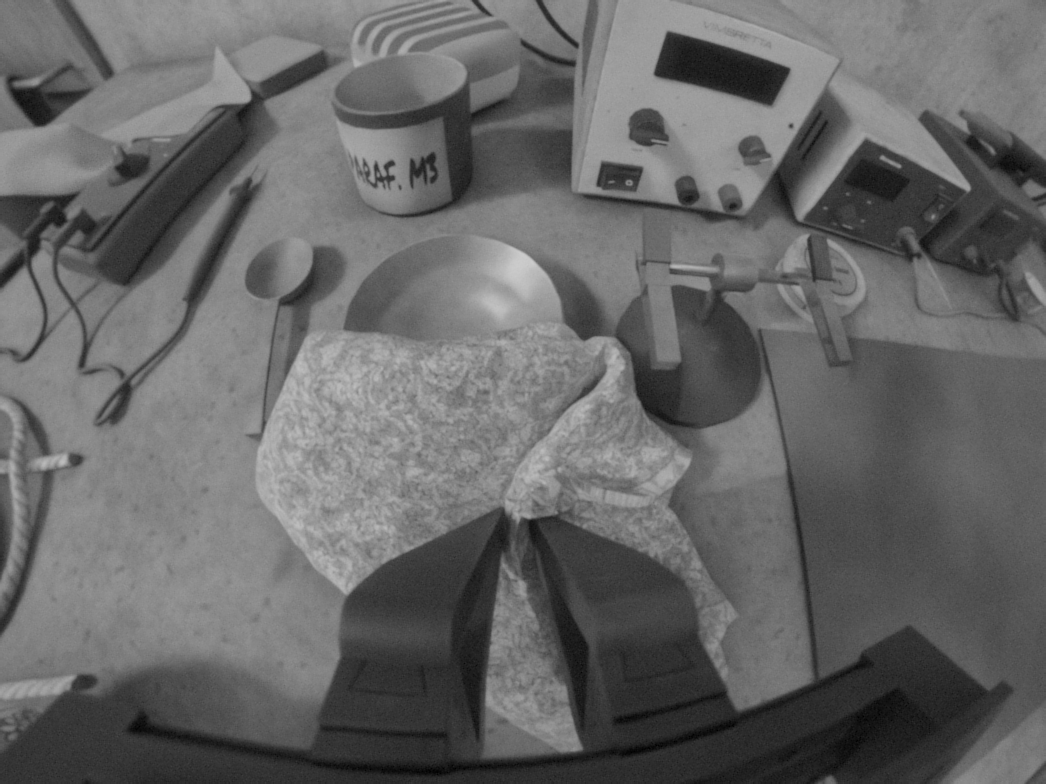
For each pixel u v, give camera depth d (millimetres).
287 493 95
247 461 121
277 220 185
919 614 143
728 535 156
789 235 277
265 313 144
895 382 222
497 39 231
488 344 128
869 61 346
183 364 129
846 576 150
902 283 287
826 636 133
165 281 145
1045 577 164
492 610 88
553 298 175
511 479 129
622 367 131
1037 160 262
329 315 165
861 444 192
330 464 101
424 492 111
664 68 165
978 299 318
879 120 229
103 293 127
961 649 133
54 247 93
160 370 123
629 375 133
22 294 103
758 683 122
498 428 120
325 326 162
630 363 136
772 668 126
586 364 131
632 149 208
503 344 129
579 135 209
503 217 222
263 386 129
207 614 84
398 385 105
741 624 135
